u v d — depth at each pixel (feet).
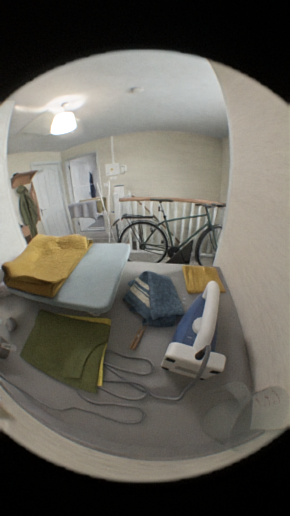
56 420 0.326
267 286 0.729
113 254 1.501
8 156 2.763
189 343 0.773
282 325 0.485
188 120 3.633
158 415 0.498
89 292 1.042
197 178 7.218
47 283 0.997
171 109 2.782
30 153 4.167
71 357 0.798
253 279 0.934
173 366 0.665
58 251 1.519
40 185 6.289
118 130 5.192
